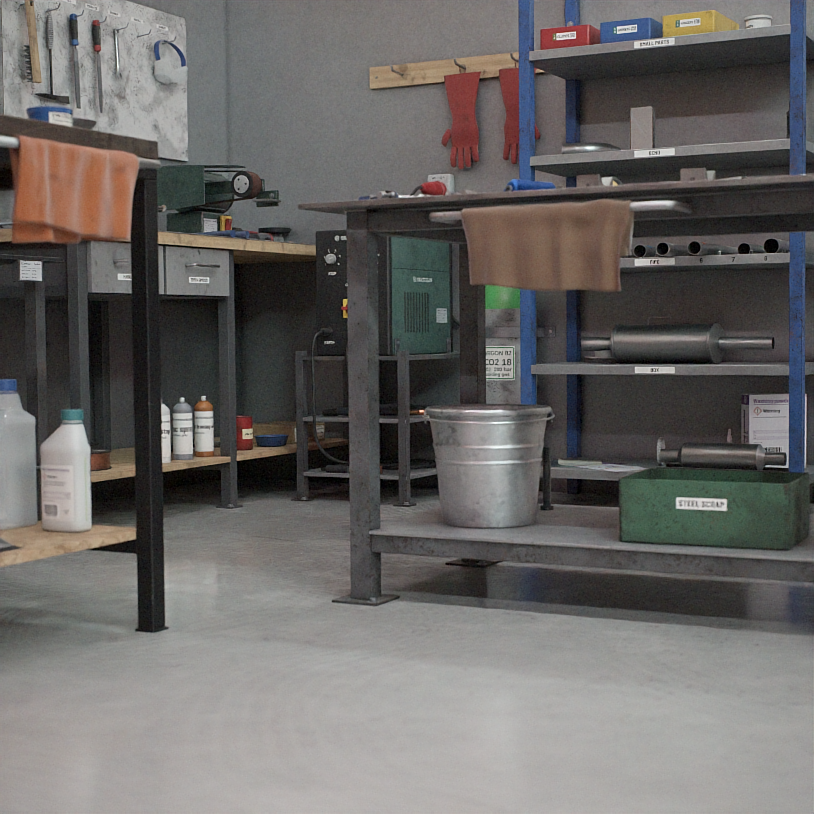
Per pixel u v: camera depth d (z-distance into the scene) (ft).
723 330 15.834
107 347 16.983
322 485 18.483
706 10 16.373
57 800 6.121
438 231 11.387
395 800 6.077
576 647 8.956
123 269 14.392
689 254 15.144
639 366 15.368
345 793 6.175
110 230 8.741
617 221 9.097
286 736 7.053
